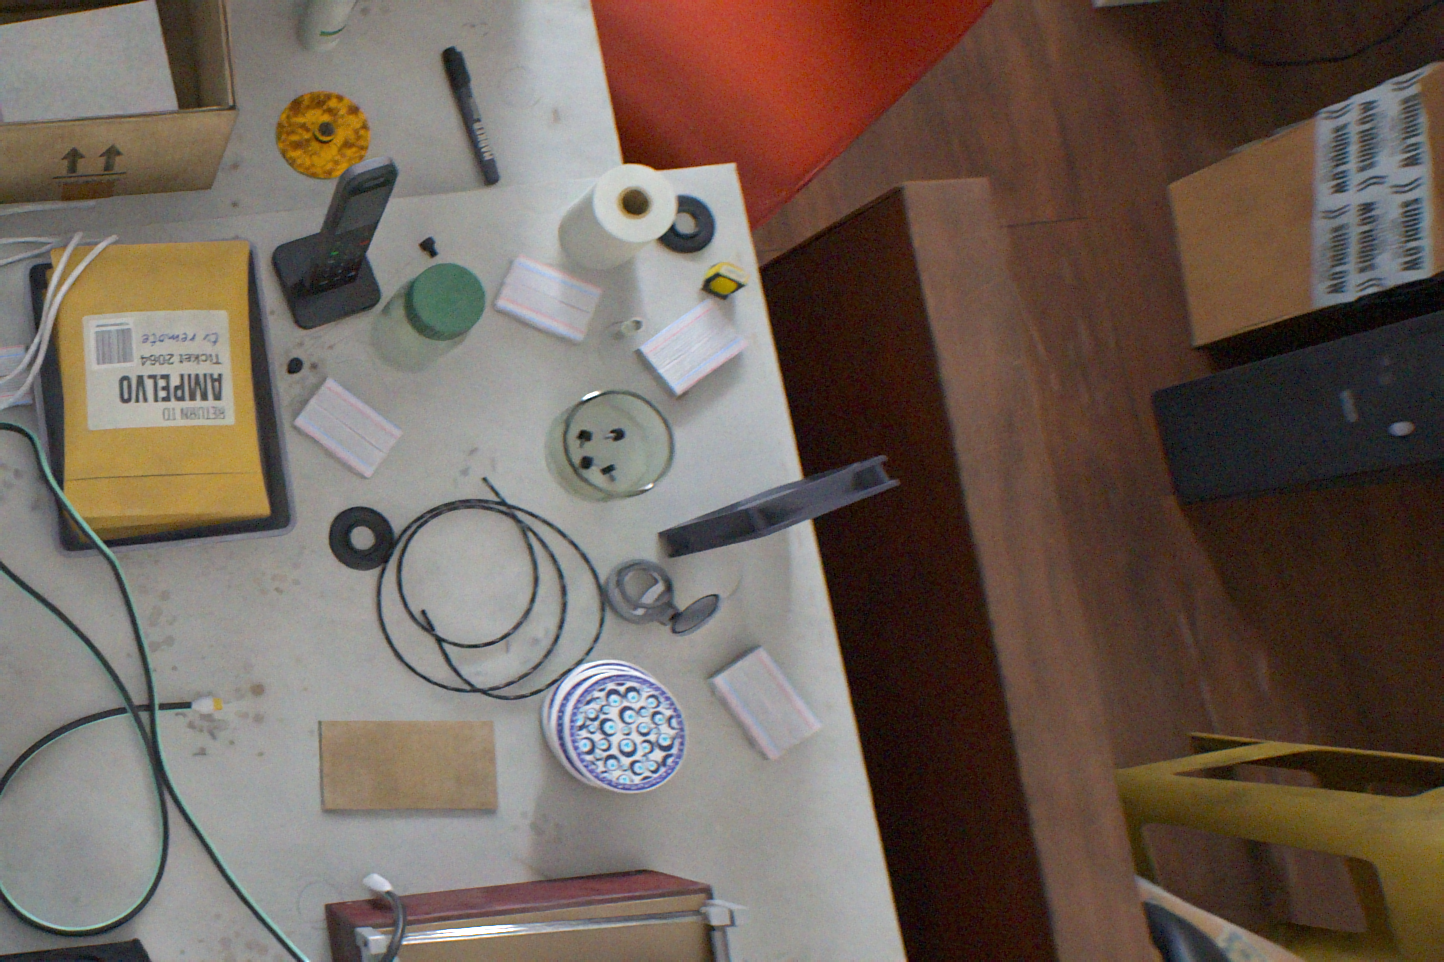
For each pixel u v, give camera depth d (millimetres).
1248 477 1582
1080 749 853
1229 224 1670
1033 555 874
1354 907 1602
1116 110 1777
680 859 892
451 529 931
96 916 889
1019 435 887
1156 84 1783
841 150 1273
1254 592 1667
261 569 927
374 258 965
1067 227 1750
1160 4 1802
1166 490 1689
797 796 898
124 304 874
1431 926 1175
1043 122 1775
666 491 934
